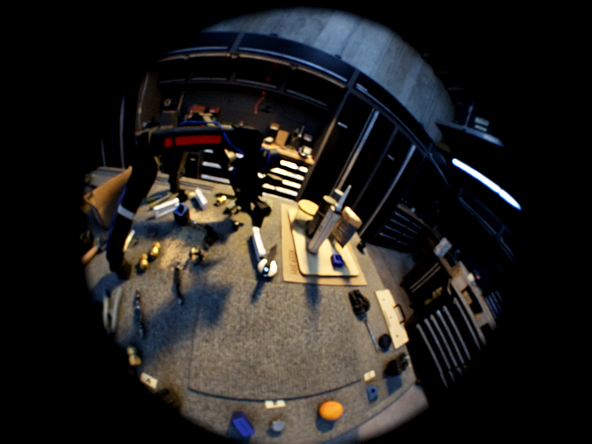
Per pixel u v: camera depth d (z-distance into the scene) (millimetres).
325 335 369
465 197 1599
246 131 251
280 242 625
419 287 1607
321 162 1585
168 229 415
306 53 706
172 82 688
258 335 308
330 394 211
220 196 702
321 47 878
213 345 235
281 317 376
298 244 633
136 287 209
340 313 450
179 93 942
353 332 403
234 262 462
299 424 121
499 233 755
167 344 169
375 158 1568
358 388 229
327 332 379
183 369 146
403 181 1794
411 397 466
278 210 806
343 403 185
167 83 662
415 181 2354
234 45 514
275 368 248
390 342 374
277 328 344
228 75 924
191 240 440
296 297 448
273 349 291
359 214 2127
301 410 160
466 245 1727
